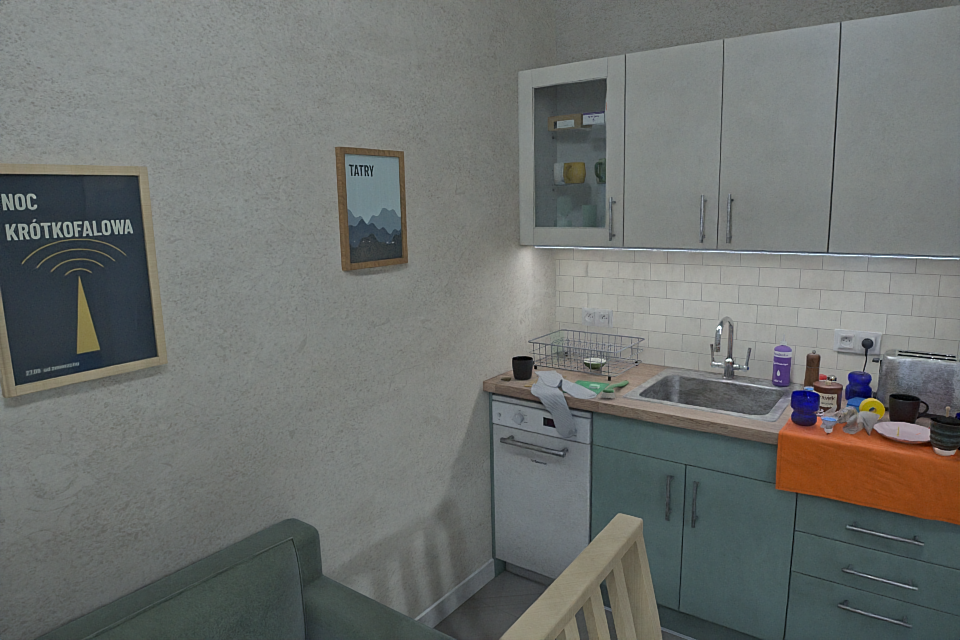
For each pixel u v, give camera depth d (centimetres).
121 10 135.2
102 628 130.5
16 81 120.6
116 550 144.7
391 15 200.8
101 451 140.3
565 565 253.0
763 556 206.2
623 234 245.0
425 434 233.2
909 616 182.6
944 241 184.1
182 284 152.8
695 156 223.6
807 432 193.2
